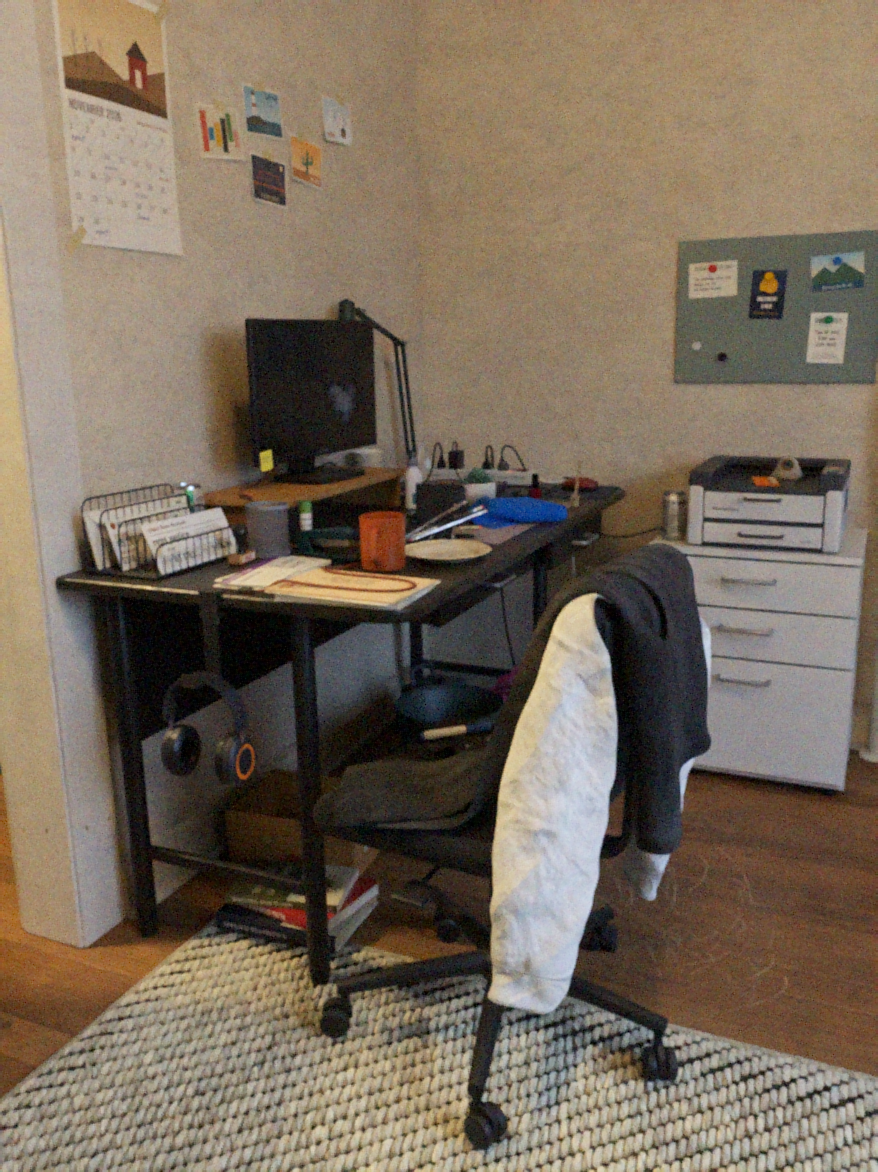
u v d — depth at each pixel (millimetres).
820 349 2653
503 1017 1729
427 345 3123
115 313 1910
